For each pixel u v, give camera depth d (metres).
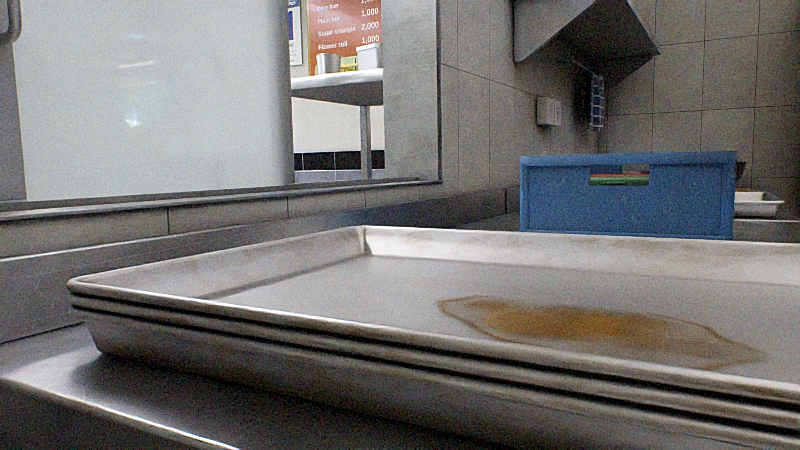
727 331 0.392
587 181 0.952
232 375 0.366
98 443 0.341
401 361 0.285
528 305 0.473
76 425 0.350
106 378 0.389
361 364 0.296
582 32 2.035
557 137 2.083
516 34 1.609
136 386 0.374
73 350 0.452
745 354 0.345
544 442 0.267
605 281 0.560
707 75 2.529
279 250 0.629
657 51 2.424
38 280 0.497
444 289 0.539
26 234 0.504
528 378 0.252
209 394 0.358
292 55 3.620
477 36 1.387
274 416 0.325
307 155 3.652
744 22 2.441
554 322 0.420
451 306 0.475
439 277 0.596
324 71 1.574
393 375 0.287
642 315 0.436
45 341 0.477
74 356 0.437
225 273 0.557
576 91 2.318
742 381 0.212
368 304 0.487
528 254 0.652
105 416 0.335
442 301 0.490
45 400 0.365
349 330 0.297
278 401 0.345
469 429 0.287
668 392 0.226
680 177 0.888
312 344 0.311
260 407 0.337
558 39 2.044
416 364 0.281
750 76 2.451
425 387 0.289
